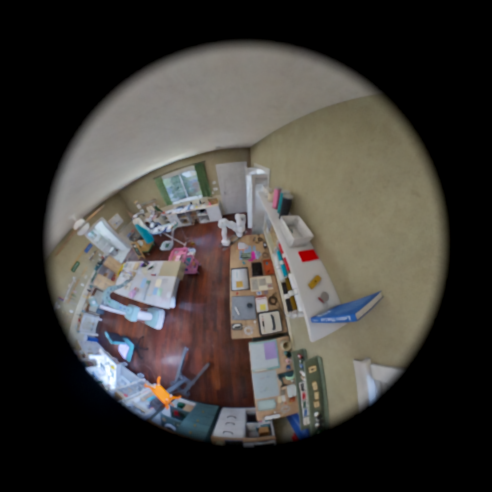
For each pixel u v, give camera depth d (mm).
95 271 1116
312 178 442
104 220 1610
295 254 516
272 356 651
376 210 152
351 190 232
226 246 1718
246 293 1202
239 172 2895
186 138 606
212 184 3103
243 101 204
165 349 1002
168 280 1336
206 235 3304
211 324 1535
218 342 1295
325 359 260
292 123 387
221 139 1000
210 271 2377
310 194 500
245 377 822
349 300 258
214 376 804
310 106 164
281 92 122
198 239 3188
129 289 1089
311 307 322
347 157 191
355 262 255
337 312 198
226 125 509
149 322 1169
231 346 1252
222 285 2128
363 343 119
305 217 601
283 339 778
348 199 258
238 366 979
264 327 858
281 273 980
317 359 309
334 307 290
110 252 2367
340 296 313
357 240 245
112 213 1968
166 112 146
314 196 469
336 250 362
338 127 150
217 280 2213
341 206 302
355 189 213
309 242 571
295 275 433
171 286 1269
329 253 410
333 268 380
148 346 920
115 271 1862
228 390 616
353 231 261
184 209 3300
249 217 3103
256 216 1847
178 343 1165
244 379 792
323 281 392
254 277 1354
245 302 1112
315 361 302
